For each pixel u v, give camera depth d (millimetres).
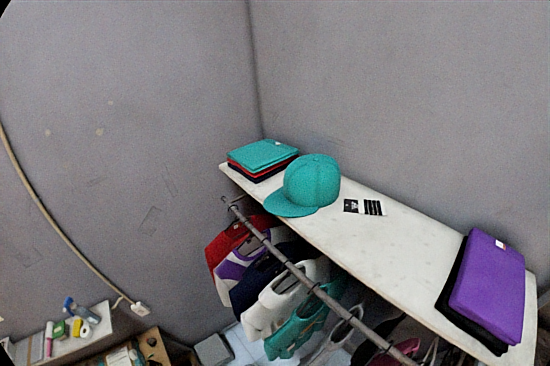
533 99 146
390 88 406
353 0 350
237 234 945
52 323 414
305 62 578
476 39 195
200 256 1022
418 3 245
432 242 369
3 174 237
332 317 1236
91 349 615
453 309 210
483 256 246
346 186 606
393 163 487
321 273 769
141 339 838
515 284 169
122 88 490
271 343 471
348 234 435
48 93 306
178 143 721
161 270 869
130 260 726
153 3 415
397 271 328
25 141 287
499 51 168
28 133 290
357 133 547
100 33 351
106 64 416
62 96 348
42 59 245
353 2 353
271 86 770
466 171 322
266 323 679
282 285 682
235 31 663
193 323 1208
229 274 764
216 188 933
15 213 292
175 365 1079
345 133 583
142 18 421
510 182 235
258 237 667
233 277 785
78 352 540
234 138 892
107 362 617
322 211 514
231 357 1235
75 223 501
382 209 486
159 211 765
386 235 415
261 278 678
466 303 190
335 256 386
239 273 808
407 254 358
